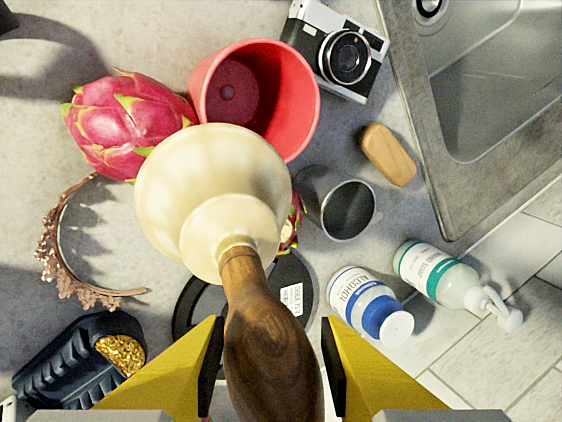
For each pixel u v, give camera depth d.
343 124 0.527
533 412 0.495
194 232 0.185
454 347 0.593
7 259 0.408
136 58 0.403
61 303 0.444
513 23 0.930
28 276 0.421
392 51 0.522
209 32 0.425
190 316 0.512
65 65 0.380
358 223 0.501
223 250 0.176
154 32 0.403
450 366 0.575
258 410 0.107
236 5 0.428
